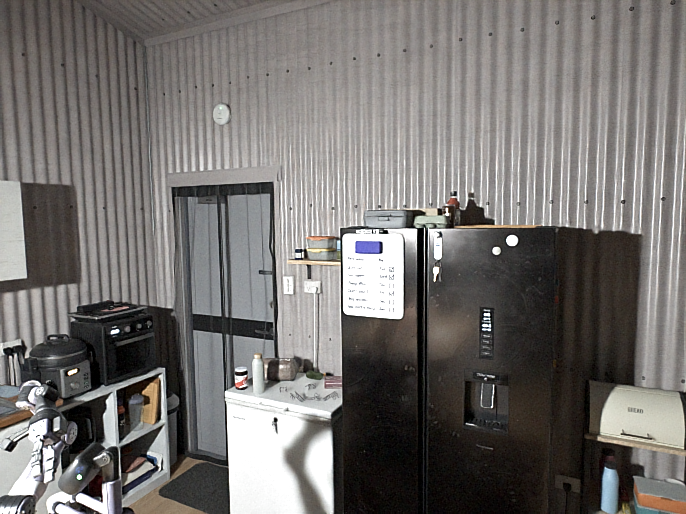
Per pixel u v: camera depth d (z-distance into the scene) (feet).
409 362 6.417
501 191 7.736
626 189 6.943
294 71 9.350
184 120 10.739
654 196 6.828
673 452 6.067
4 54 8.348
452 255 6.021
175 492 9.945
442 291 6.122
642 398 6.444
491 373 5.925
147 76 11.076
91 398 8.692
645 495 6.407
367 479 6.875
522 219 7.649
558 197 7.400
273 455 8.160
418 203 8.388
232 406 8.488
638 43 6.756
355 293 6.666
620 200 6.991
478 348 5.975
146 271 11.333
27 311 8.811
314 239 8.885
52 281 9.221
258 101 9.734
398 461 6.623
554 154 7.332
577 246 7.340
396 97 8.439
